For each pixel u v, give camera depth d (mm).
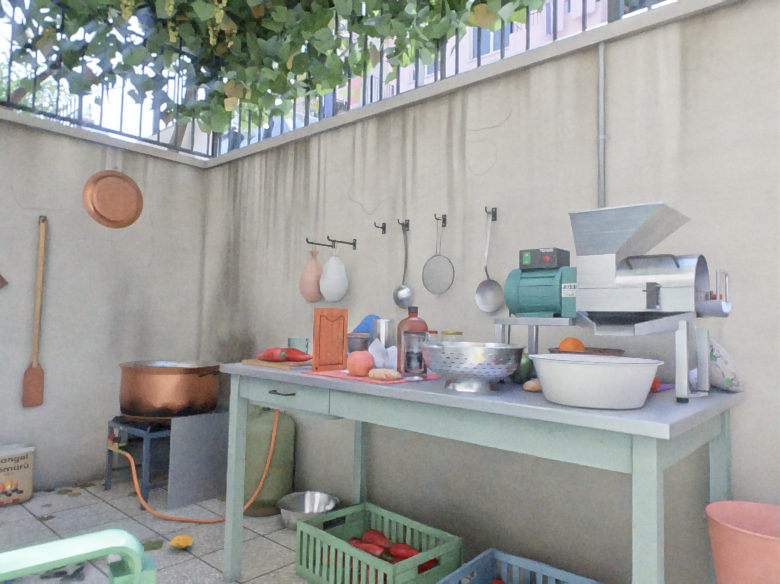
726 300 1357
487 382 1378
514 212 2064
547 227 1971
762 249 1533
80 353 3010
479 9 2312
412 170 2416
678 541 1630
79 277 3014
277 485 2559
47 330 2893
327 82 2970
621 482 1748
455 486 2167
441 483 2212
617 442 1074
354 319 2604
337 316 1802
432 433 1375
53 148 2932
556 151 1965
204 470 2757
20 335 2801
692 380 1494
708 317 1400
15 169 2800
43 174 2894
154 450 3174
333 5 2983
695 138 1665
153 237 3329
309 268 2589
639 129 1777
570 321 1460
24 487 2655
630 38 1813
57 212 2940
